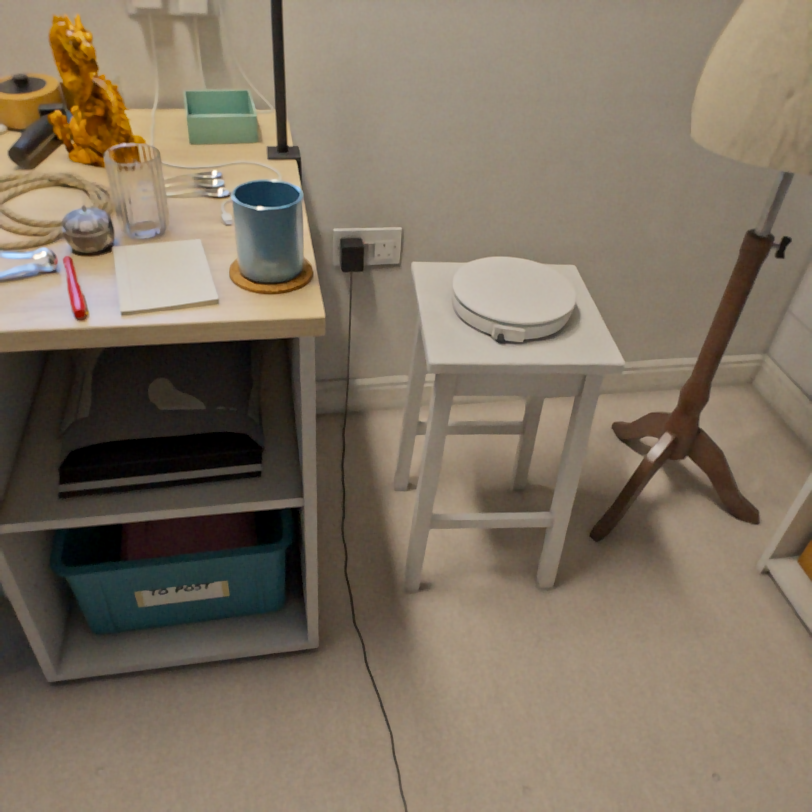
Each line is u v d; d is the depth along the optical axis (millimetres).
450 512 1599
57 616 1239
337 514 1573
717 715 1279
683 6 1364
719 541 1588
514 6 1310
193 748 1175
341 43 1296
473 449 1759
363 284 1621
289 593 1367
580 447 1231
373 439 1762
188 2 1175
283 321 819
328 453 1714
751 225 1712
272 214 799
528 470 1625
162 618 1275
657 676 1329
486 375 1129
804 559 1471
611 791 1168
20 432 1117
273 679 1275
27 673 1253
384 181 1476
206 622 1308
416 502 1301
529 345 1123
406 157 1452
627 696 1295
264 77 1309
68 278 826
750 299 1859
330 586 1430
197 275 862
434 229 1566
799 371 1876
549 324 1119
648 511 1641
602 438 1821
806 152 1070
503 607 1420
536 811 1137
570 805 1147
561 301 1151
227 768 1155
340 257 1536
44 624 1168
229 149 1173
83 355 1237
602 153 1525
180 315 806
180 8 1180
